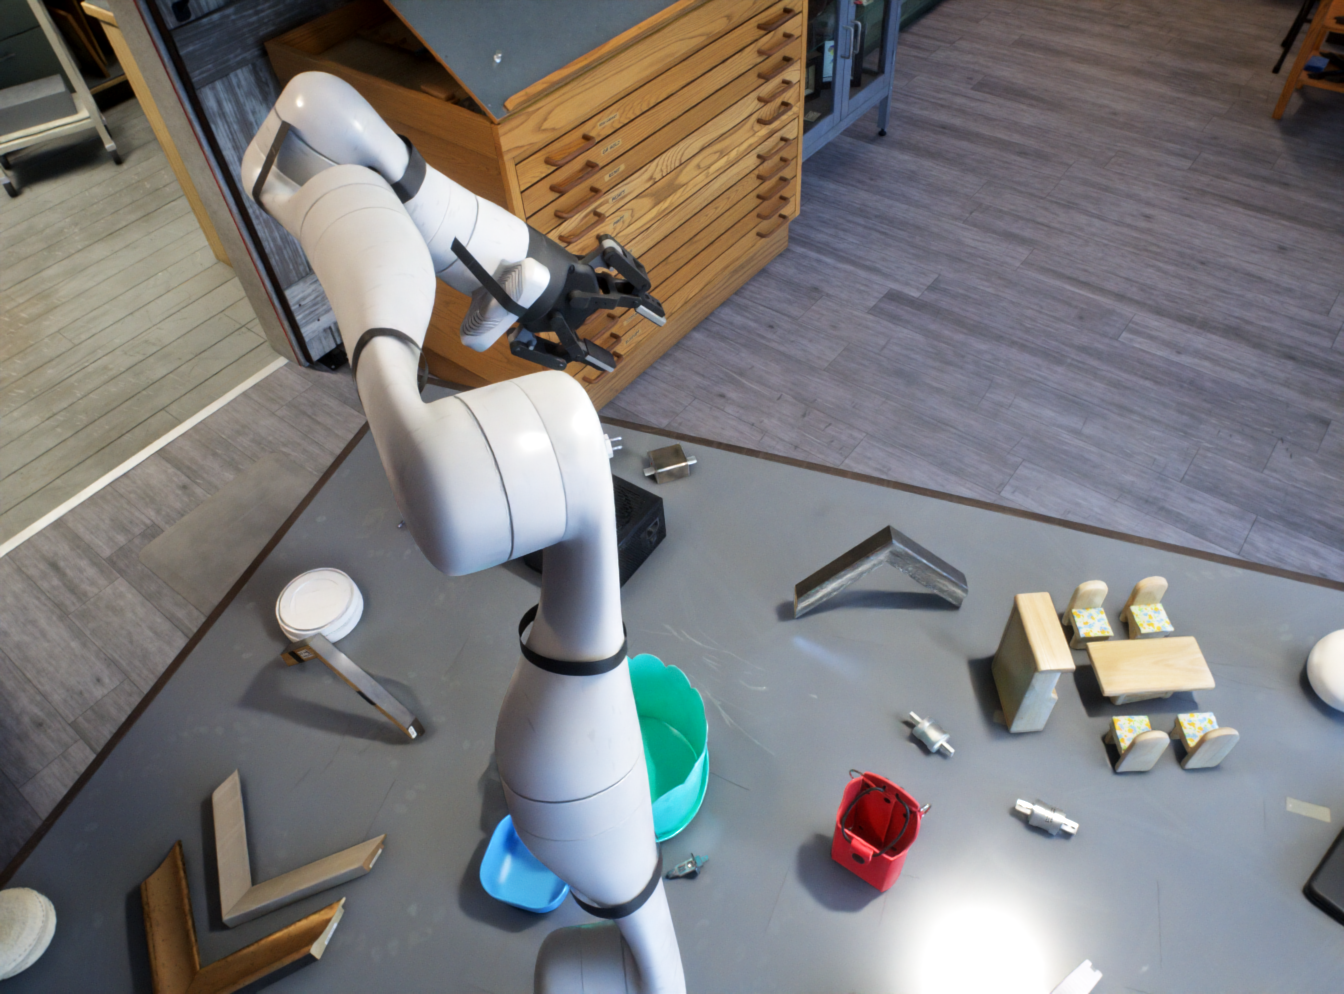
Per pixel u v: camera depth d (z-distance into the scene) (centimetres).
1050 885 100.7
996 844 104.0
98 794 113.8
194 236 358.1
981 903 99.9
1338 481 246.2
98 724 218.9
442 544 46.2
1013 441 262.4
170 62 228.4
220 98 237.1
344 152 62.7
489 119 197.7
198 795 113.1
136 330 320.4
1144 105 383.2
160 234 360.7
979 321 297.5
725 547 133.8
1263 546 233.8
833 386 281.2
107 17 275.7
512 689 56.9
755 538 134.6
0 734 218.5
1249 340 284.7
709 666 121.2
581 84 209.5
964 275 313.7
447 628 127.3
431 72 231.9
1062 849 103.1
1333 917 96.8
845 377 283.6
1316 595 122.8
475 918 101.8
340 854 105.7
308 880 103.1
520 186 209.2
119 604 242.1
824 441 266.4
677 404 279.9
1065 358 283.8
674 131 244.6
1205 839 102.9
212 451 278.2
